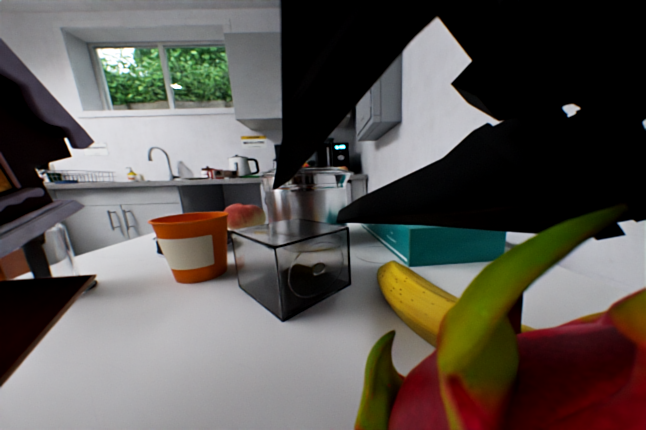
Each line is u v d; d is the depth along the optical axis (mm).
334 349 128
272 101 1480
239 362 120
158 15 1640
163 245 206
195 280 218
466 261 247
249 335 142
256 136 1832
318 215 295
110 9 1613
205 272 220
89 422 92
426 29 521
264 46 1412
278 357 123
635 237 188
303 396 100
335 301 178
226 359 123
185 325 154
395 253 277
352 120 1828
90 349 134
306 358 122
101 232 1375
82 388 108
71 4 1558
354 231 415
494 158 70
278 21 1668
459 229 238
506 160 66
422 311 126
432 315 121
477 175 69
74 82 1706
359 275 225
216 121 1802
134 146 1826
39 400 102
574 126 58
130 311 173
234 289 203
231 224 413
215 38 1804
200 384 108
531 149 64
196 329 149
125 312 172
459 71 409
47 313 51
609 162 66
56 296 56
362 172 1517
